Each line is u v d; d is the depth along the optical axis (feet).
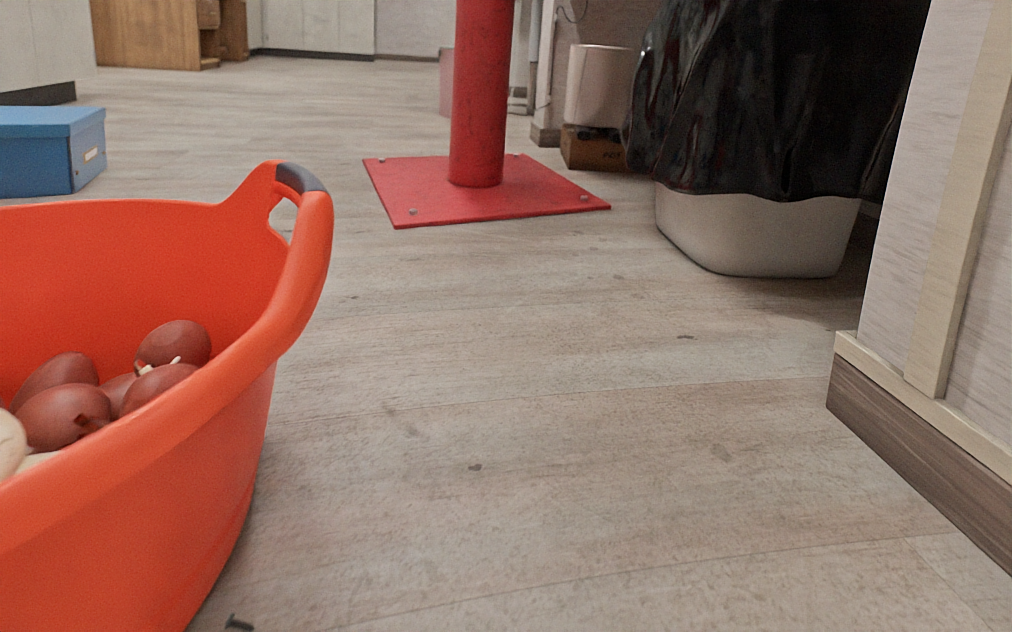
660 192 3.690
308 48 16.533
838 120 2.750
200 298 1.825
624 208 4.209
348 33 16.689
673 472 1.712
